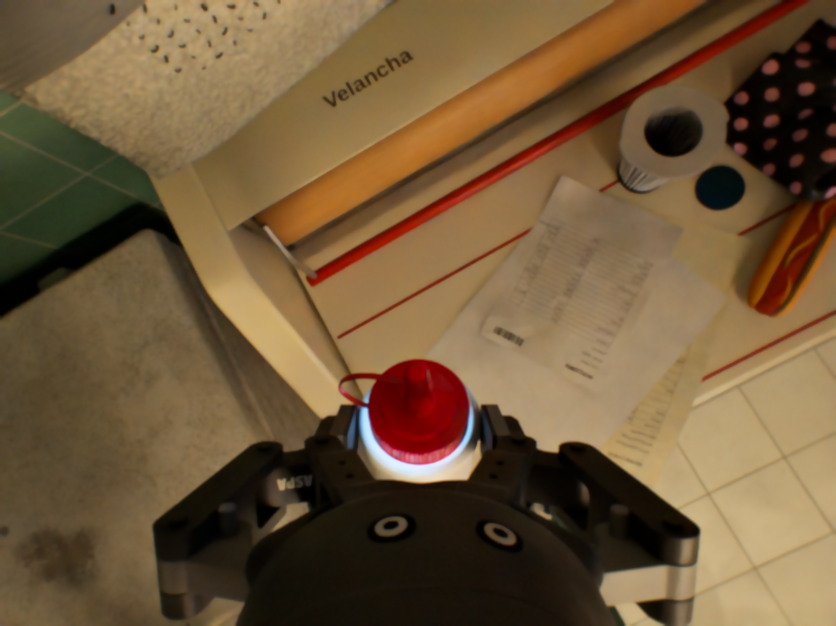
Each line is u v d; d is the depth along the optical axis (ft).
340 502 0.462
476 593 0.254
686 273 2.048
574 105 2.168
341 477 0.509
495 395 2.125
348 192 1.974
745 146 2.048
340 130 1.741
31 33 0.448
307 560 0.305
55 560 2.452
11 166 2.145
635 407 2.041
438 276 2.199
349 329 2.238
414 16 1.733
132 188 2.655
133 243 2.519
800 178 1.869
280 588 0.295
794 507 4.493
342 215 2.291
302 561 0.308
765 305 1.913
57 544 2.462
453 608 0.242
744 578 4.509
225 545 0.475
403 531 0.300
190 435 2.403
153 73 0.556
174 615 0.462
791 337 1.980
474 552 0.286
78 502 2.462
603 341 2.075
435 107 1.880
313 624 0.247
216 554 0.463
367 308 2.235
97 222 2.769
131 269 2.511
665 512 0.473
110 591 2.405
